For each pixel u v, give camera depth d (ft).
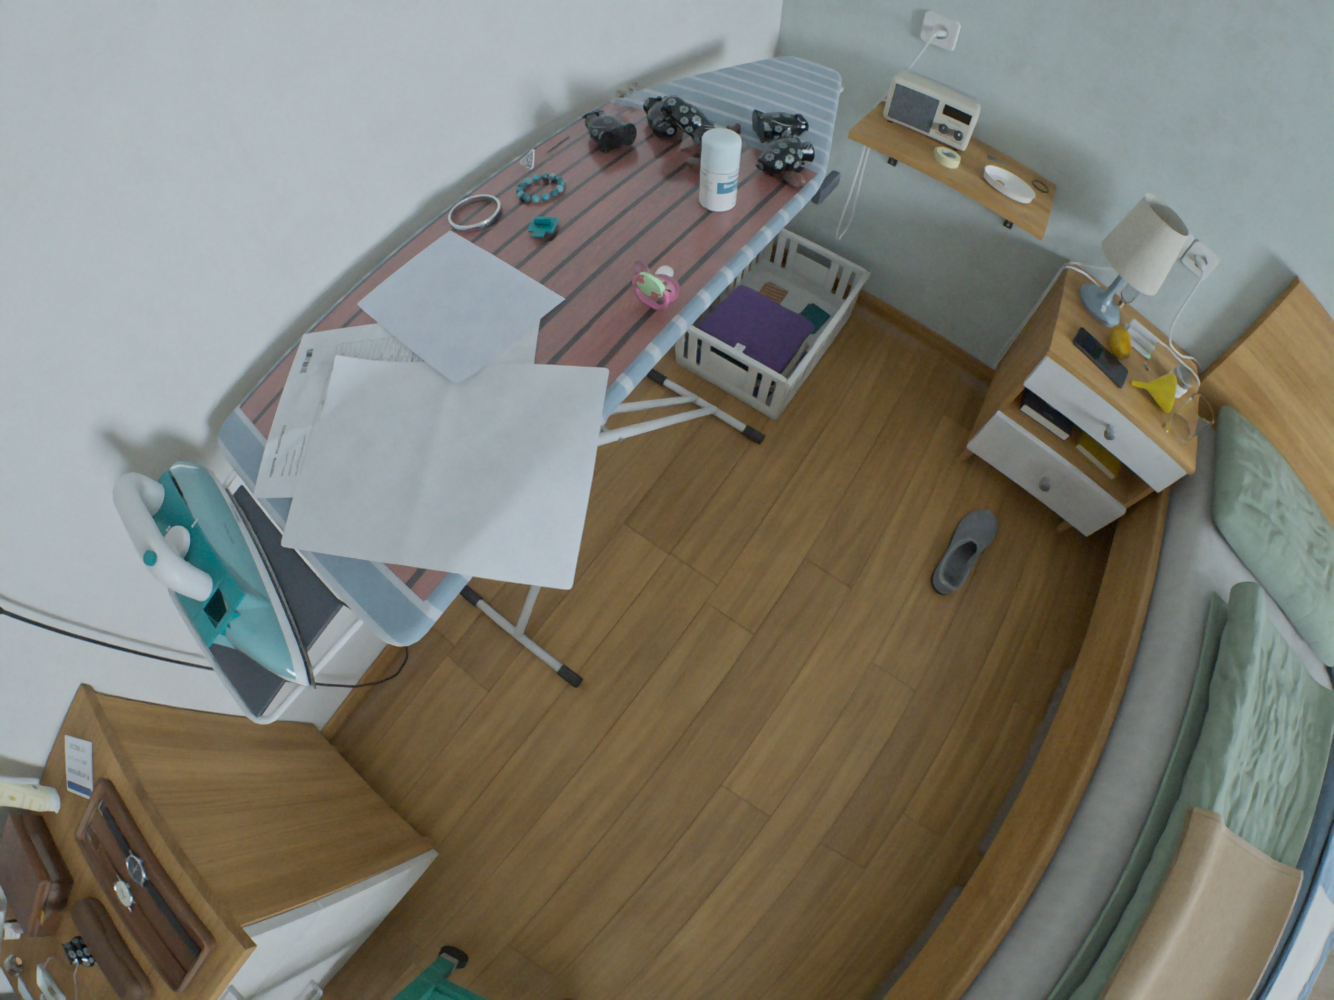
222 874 1.478
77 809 1.301
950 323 4.847
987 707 3.825
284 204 1.572
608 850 3.577
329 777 3.059
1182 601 2.532
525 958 3.211
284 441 1.653
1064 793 2.463
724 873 3.474
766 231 1.946
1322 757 1.411
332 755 3.386
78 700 1.513
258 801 2.176
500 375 1.702
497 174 2.156
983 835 3.402
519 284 1.859
